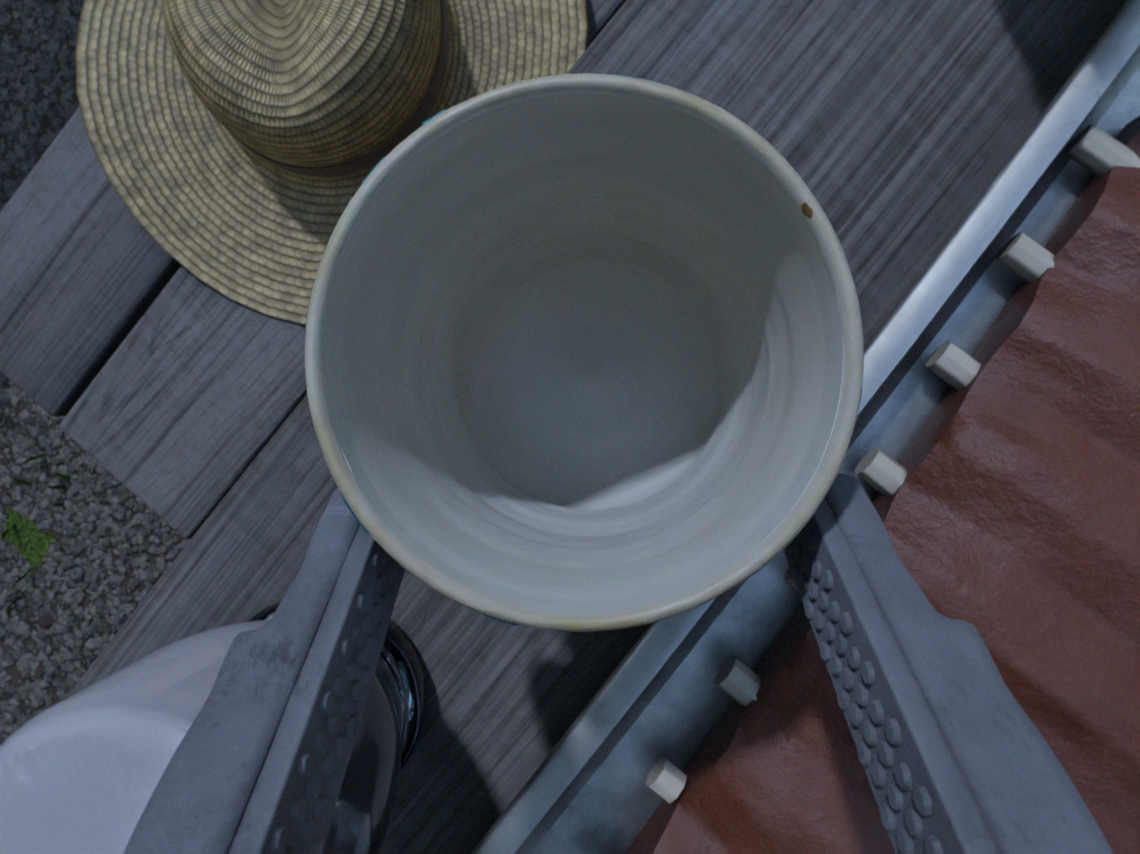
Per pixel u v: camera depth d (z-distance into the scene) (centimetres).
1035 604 15.9
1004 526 16.3
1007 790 7.0
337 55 41.6
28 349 54.7
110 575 100.4
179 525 54.1
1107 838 16.1
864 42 19.2
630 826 19.7
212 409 53.7
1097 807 16.1
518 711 20.2
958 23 19.0
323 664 8.8
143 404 54.1
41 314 54.5
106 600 100.5
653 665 17.6
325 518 11.4
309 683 8.6
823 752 16.8
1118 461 16.0
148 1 51.6
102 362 55.2
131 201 51.5
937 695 8.0
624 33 19.6
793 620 18.7
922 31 19.1
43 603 101.1
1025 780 7.1
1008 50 19.0
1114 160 17.3
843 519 10.8
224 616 20.7
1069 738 15.8
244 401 53.6
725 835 17.3
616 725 17.8
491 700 20.2
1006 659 15.7
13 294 54.7
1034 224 18.7
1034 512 16.0
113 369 54.2
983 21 19.0
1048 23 18.9
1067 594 16.0
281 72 42.9
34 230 54.4
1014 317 17.5
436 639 20.3
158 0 51.7
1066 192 18.6
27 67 99.5
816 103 19.3
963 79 19.1
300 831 7.8
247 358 53.5
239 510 20.6
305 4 42.1
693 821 17.8
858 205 19.3
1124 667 15.6
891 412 19.0
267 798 7.3
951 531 16.7
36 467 100.6
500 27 50.2
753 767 17.2
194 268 52.8
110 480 99.6
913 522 17.1
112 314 54.1
